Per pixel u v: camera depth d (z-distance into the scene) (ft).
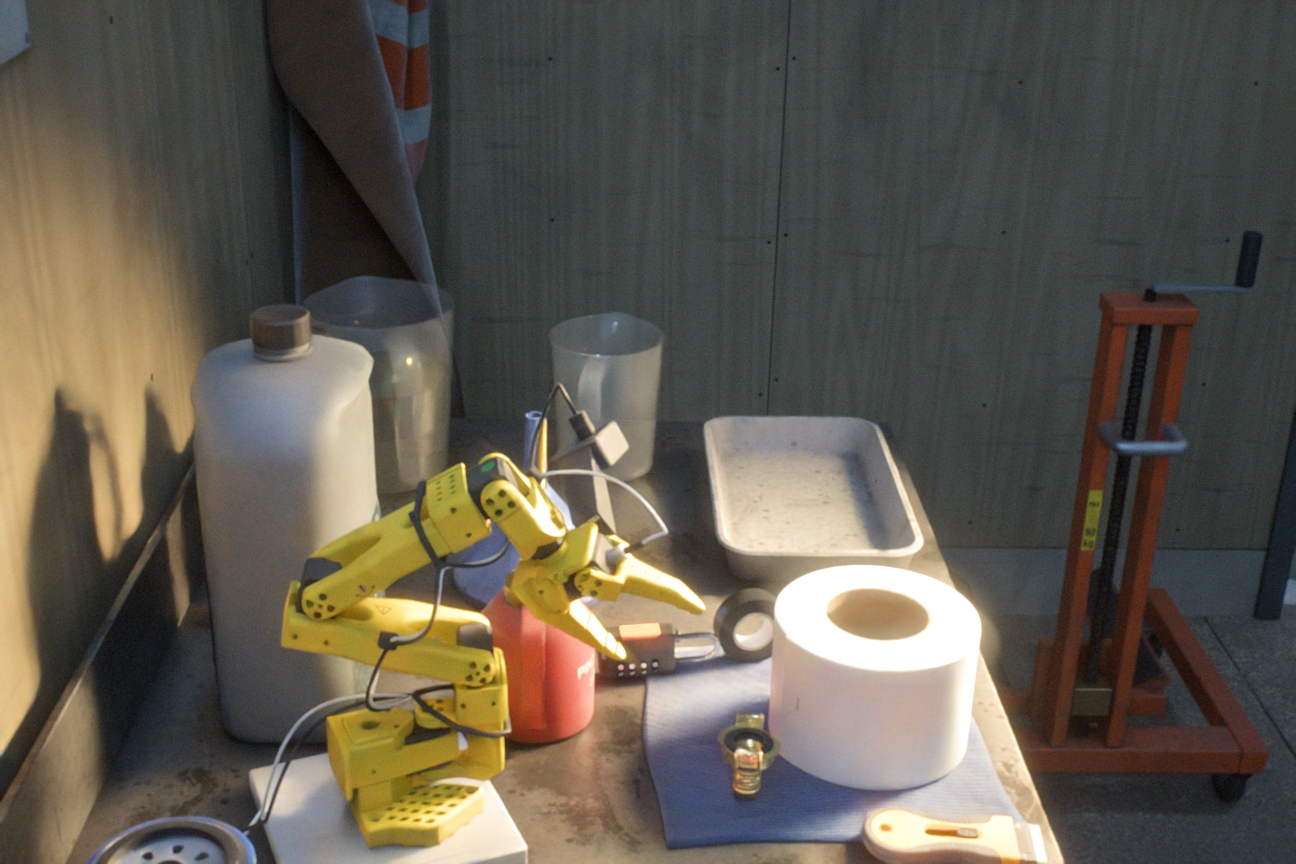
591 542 3.471
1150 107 9.063
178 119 4.825
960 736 3.903
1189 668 9.009
